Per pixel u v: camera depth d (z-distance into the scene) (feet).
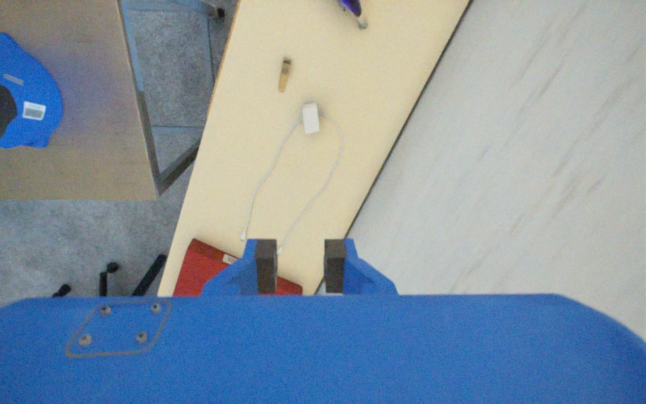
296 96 1.997
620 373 0.239
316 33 1.856
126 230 5.031
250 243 0.443
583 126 0.913
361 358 0.247
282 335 0.265
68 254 5.172
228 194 2.255
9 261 5.184
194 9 3.038
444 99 1.754
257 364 0.241
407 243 1.596
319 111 2.041
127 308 0.287
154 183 2.127
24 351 0.246
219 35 3.954
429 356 0.250
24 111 1.667
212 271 2.365
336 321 0.279
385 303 0.301
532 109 1.120
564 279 0.815
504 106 1.265
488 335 0.270
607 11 0.971
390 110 2.055
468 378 0.234
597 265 0.755
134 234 5.066
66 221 4.926
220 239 2.404
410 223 1.636
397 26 1.857
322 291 2.568
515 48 1.326
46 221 4.913
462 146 1.440
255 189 2.247
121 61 1.800
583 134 0.905
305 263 2.525
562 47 1.089
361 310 0.292
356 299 0.307
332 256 0.421
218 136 2.082
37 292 5.460
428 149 1.728
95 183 2.094
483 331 0.273
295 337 0.263
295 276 2.574
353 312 0.289
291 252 2.477
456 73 1.728
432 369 0.240
